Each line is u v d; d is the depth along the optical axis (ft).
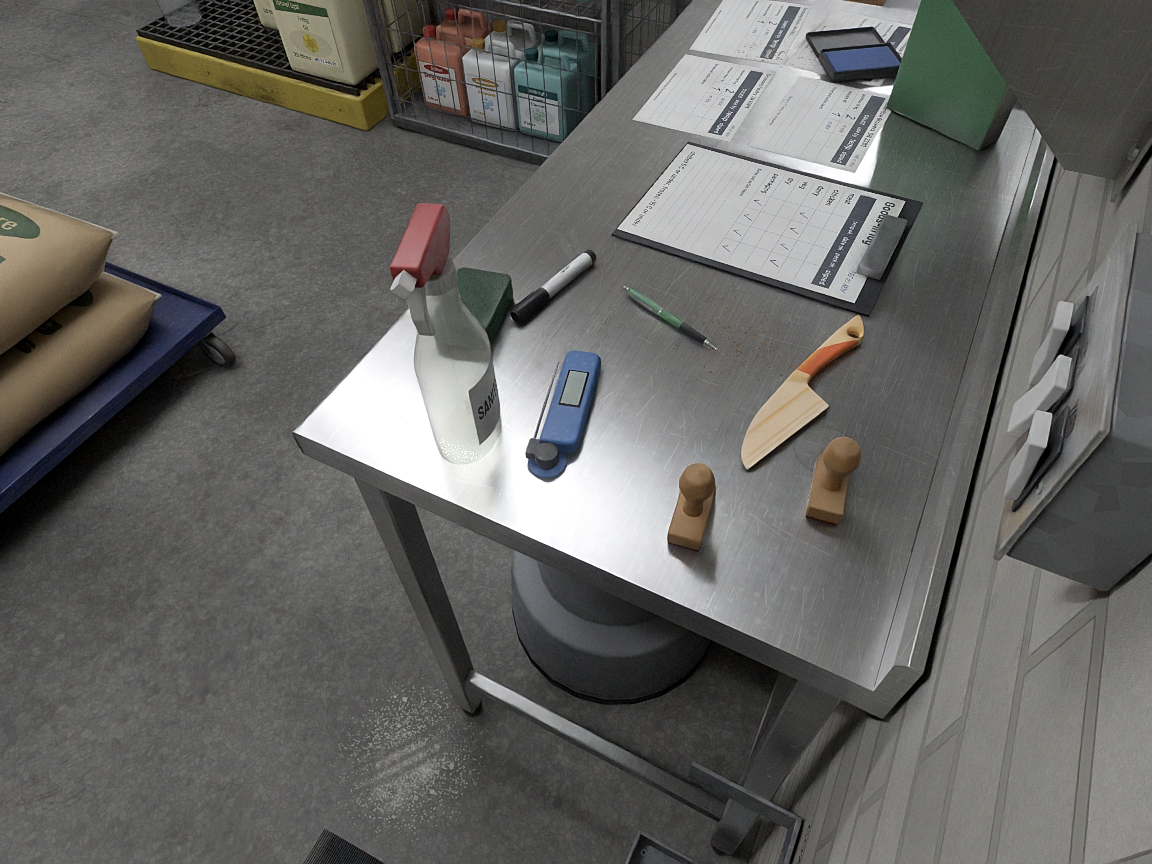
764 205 3.165
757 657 2.102
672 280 2.916
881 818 1.723
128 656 5.178
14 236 5.310
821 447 2.403
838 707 3.066
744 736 4.712
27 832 4.537
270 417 6.443
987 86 3.196
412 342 2.756
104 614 5.376
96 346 5.831
